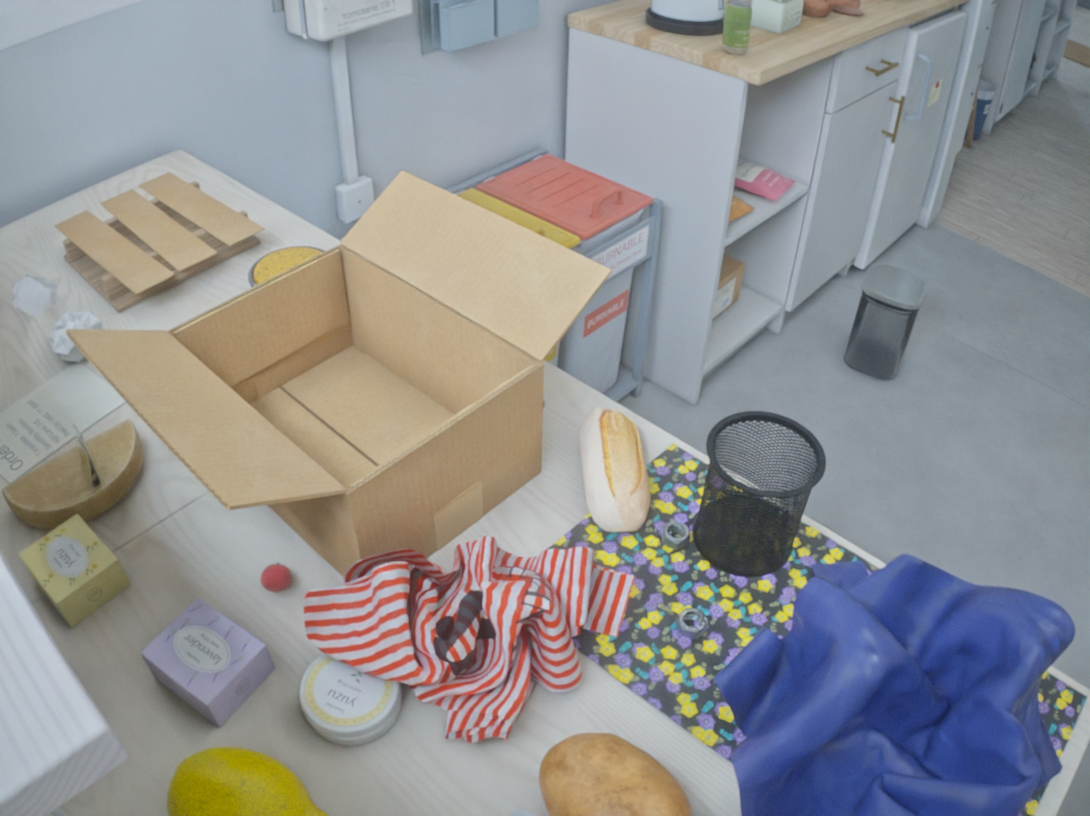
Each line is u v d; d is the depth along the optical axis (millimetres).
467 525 692
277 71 1347
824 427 2052
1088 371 2234
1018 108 3870
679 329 2021
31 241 1055
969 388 2170
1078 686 564
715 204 1766
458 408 784
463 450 638
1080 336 2366
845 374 2208
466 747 550
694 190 1787
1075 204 3067
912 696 507
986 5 2323
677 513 705
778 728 474
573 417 797
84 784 212
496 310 698
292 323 791
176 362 641
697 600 639
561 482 735
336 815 509
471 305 709
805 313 2415
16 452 749
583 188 1785
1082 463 1949
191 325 704
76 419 786
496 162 1859
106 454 713
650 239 1821
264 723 558
